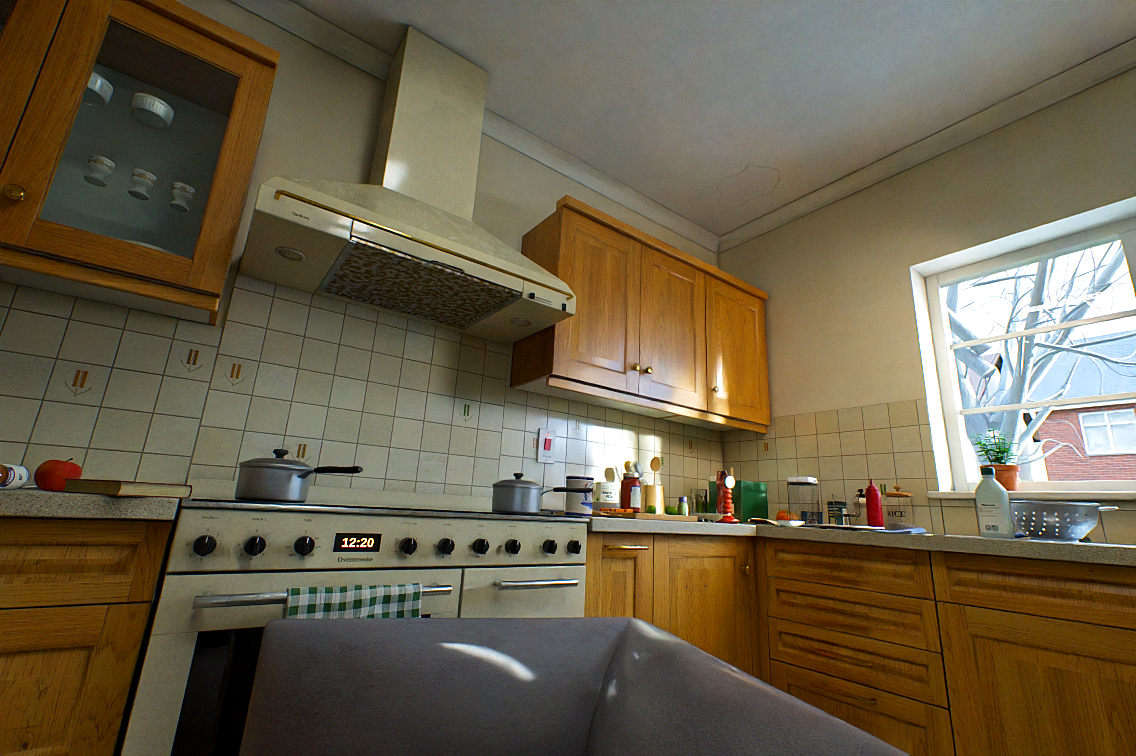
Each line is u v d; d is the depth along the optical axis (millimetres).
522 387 2141
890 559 1637
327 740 759
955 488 2146
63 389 1337
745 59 1957
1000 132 2130
